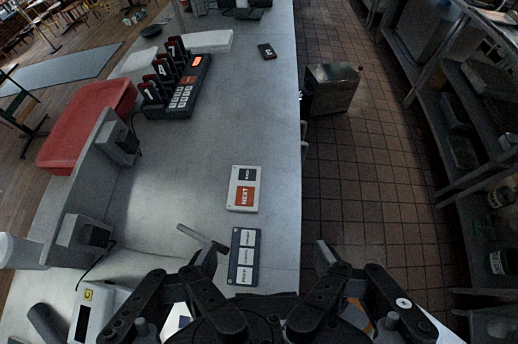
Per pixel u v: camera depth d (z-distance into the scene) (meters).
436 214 1.317
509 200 0.965
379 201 1.385
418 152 1.544
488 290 0.799
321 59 2.076
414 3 1.547
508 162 0.816
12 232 1.369
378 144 1.583
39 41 3.246
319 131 1.646
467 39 1.327
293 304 0.086
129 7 3.176
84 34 2.971
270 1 0.854
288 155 0.503
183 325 0.355
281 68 0.647
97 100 0.558
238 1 0.752
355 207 1.376
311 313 0.069
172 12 0.937
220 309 0.073
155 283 0.099
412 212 1.336
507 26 0.773
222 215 0.448
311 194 1.429
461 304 1.041
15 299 0.363
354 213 1.359
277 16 0.834
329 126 1.666
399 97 1.821
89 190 0.400
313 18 2.554
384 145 1.578
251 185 0.457
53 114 1.993
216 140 0.529
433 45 1.479
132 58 0.735
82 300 0.307
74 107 0.551
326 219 1.353
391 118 1.701
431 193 1.387
